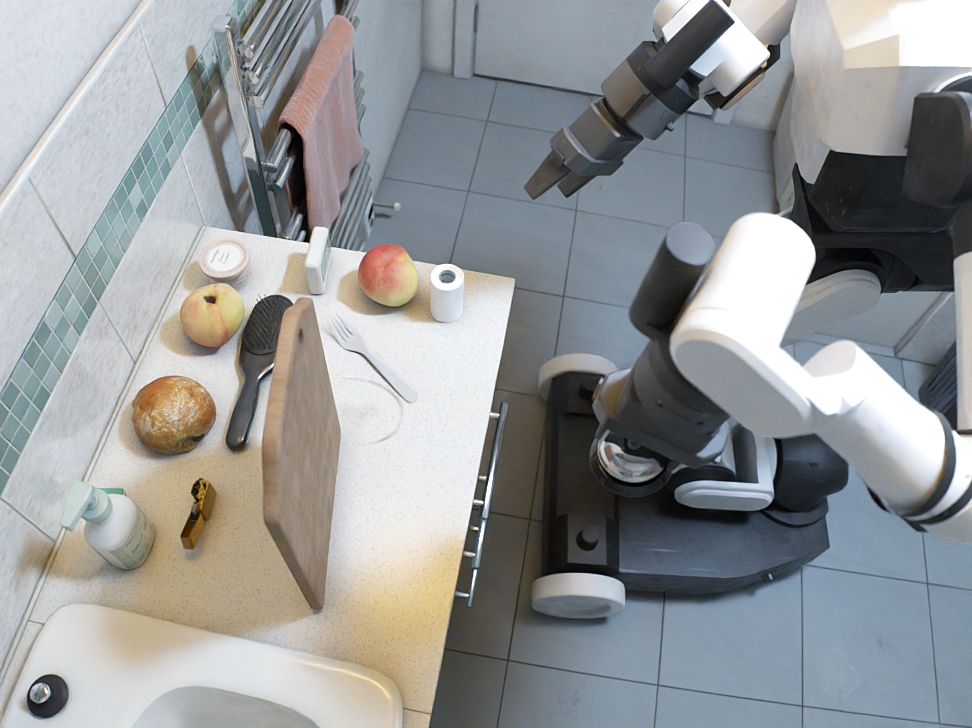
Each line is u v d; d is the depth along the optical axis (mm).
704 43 742
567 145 843
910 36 642
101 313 884
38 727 730
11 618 786
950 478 509
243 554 872
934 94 622
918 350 2104
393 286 1016
